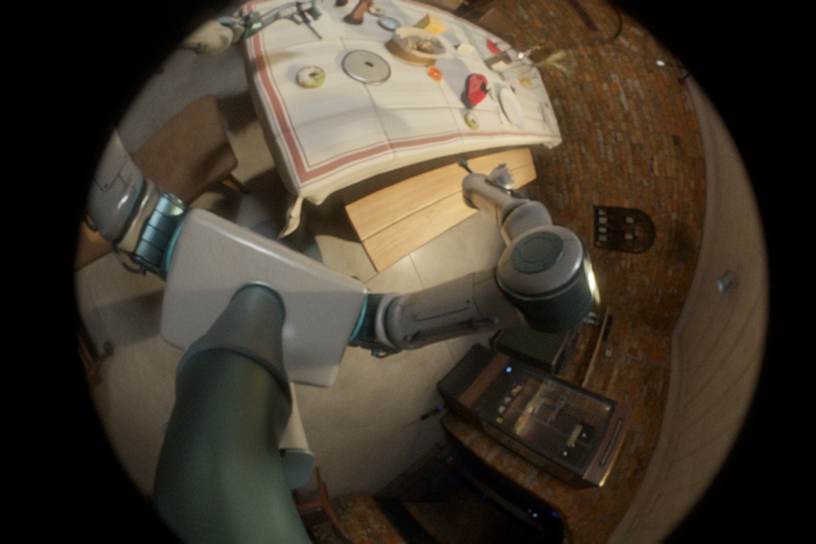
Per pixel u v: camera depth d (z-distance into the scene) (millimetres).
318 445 1271
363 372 1427
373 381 1500
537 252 157
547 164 1969
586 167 1601
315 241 1007
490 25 589
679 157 538
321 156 360
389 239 853
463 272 1870
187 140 231
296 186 353
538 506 3466
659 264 1364
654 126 596
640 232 1563
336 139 371
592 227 1977
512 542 2133
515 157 1338
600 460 724
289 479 137
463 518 3273
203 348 51
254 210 787
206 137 282
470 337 2177
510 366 1784
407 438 1939
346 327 249
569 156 1675
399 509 1928
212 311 142
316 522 829
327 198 1025
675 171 679
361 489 1689
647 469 573
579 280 129
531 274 152
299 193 365
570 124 1391
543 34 685
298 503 1027
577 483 806
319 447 1279
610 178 1438
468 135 609
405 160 576
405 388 1735
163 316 98
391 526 1374
